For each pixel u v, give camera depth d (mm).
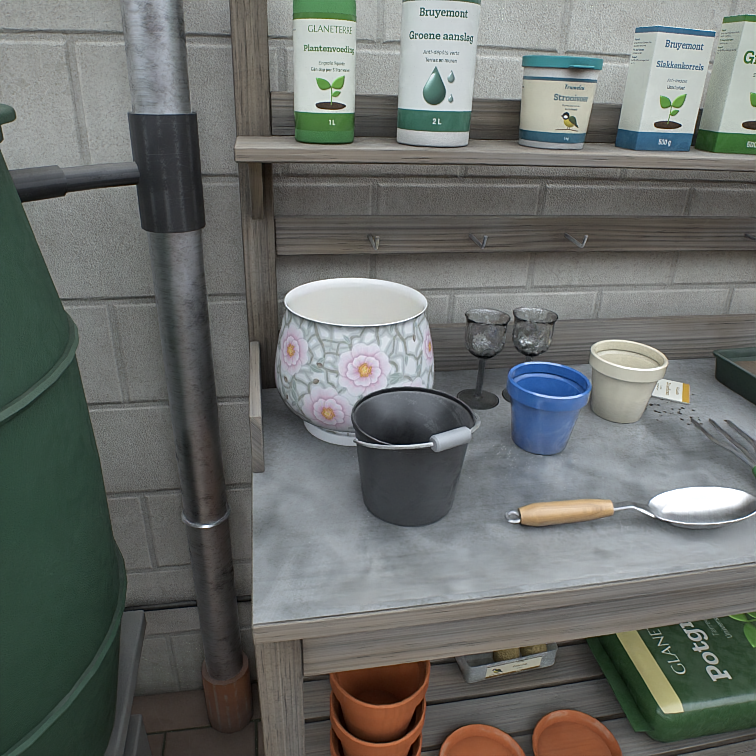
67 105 889
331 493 801
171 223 872
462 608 647
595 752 1084
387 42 929
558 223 1029
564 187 1081
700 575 696
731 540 740
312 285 951
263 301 988
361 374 814
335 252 984
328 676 1224
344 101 782
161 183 846
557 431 872
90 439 761
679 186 1119
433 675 1229
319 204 1019
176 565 1298
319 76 759
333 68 757
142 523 1236
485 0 926
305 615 619
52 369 640
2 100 870
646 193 1113
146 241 996
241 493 1246
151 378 1102
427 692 1194
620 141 916
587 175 1079
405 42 776
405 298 955
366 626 634
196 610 1364
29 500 612
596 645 1239
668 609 753
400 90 809
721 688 1094
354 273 1083
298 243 967
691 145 1004
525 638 727
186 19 868
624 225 1052
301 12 735
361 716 865
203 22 874
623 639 1195
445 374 1131
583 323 1150
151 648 1392
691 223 1073
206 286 976
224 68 905
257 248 949
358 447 737
